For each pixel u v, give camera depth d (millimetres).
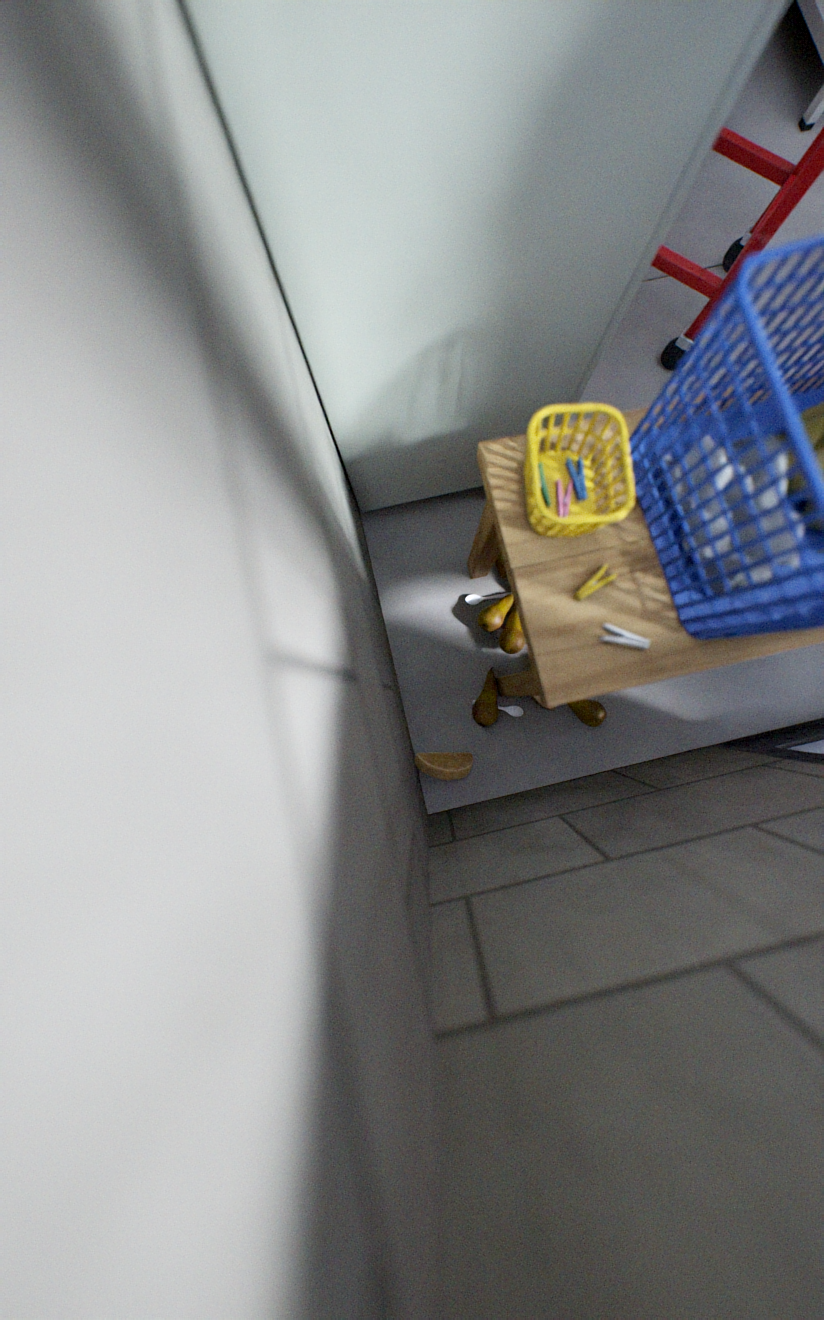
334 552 384
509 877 538
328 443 582
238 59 269
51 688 59
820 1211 177
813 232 1091
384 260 411
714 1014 280
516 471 540
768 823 520
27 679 55
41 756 55
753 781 666
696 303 1064
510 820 751
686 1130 218
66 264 84
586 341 578
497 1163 223
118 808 65
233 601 129
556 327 542
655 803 671
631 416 550
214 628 112
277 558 189
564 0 277
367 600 628
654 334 1053
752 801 594
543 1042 289
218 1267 64
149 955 65
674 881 443
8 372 64
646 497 532
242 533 151
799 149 1121
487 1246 191
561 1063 271
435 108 313
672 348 990
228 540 136
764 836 491
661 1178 201
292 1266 82
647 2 286
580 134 349
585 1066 265
